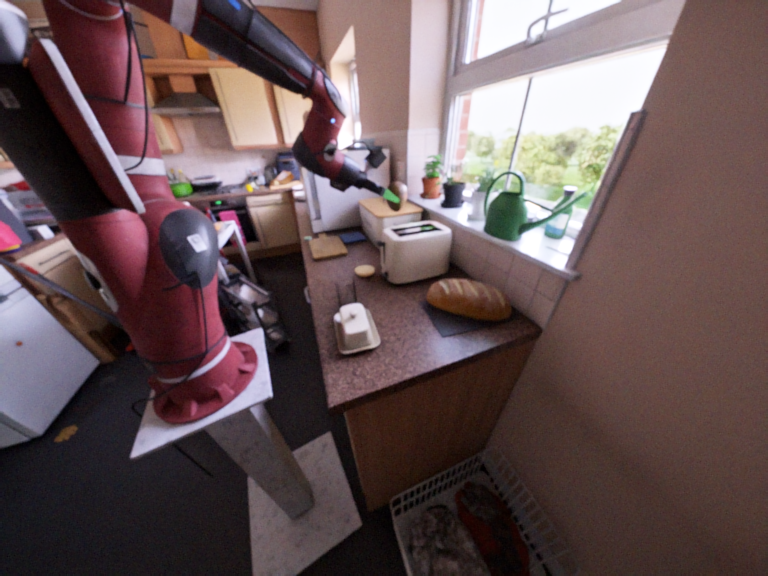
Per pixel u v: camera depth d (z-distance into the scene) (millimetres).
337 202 1337
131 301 347
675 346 412
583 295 546
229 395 473
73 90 208
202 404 461
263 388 499
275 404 1413
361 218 1339
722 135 317
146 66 2125
